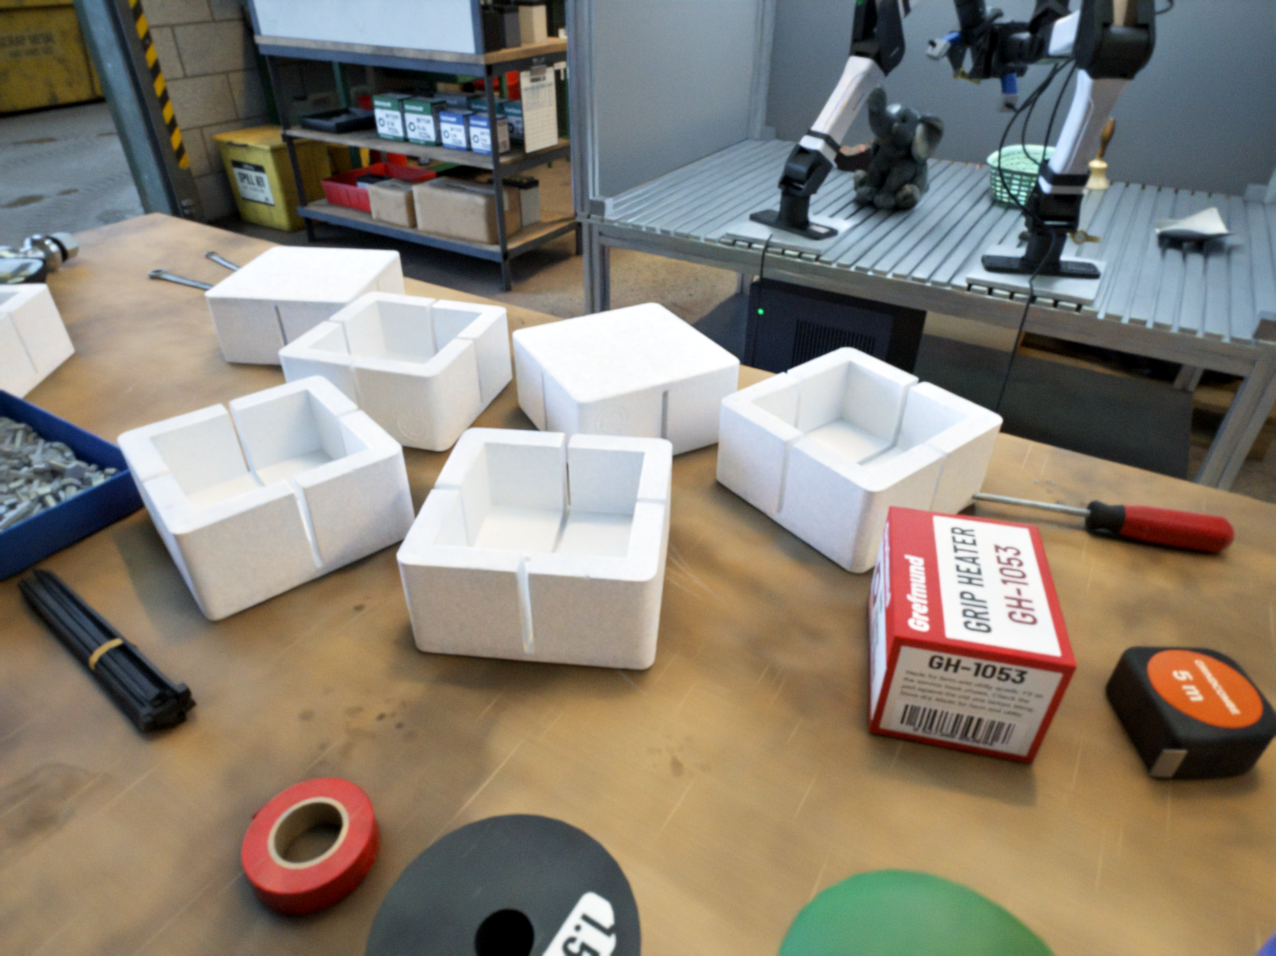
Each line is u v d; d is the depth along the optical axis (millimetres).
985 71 1633
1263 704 439
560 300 3316
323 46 3258
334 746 458
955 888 173
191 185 3999
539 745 459
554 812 424
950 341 2434
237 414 627
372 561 593
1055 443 1948
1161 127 1975
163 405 787
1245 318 1337
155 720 458
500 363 798
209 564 517
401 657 514
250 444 644
